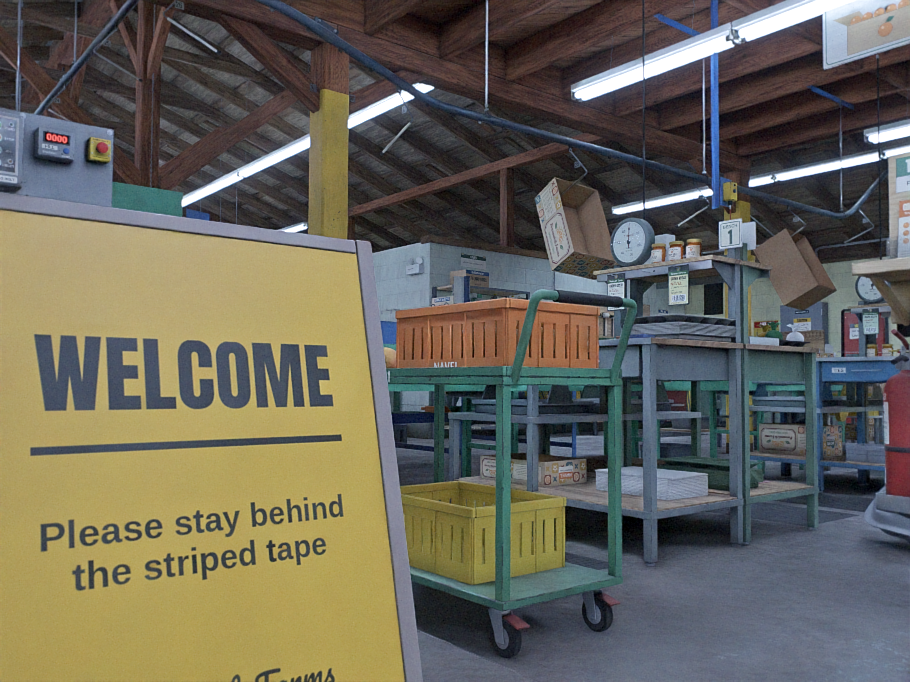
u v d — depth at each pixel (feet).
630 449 12.913
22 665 2.869
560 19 18.248
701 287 42.084
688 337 10.502
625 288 12.734
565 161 35.023
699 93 22.506
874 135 20.580
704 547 11.014
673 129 23.997
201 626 3.280
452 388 13.698
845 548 11.024
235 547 3.450
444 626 7.366
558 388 12.293
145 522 3.250
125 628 3.105
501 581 6.369
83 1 33.176
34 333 3.176
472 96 19.567
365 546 3.840
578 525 12.655
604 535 11.834
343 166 16.687
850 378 16.325
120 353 3.362
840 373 16.486
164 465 3.355
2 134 9.040
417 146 36.773
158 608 3.196
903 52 18.305
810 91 22.089
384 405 4.099
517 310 6.750
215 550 3.394
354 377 4.050
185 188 49.821
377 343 4.172
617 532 7.249
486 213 43.486
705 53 15.308
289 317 3.907
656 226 38.936
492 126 34.637
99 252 3.418
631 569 9.676
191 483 3.405
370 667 3.695
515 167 35.120
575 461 12.498
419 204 43.917
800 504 15.055
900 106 22.190
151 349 3.447
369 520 3.890
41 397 3.132
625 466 12.865
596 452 26.177
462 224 45.791
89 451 3.189
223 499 3.472
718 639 7.046
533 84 20.342
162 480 3.334
